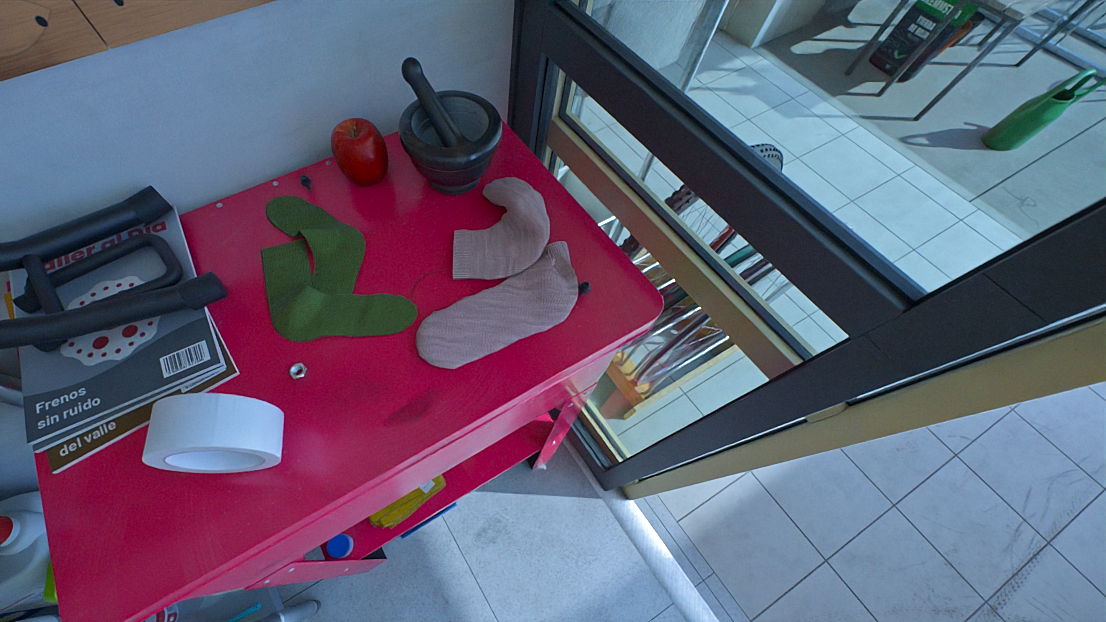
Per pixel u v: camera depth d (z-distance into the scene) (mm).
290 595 1122
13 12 335
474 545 1172
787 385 469
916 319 330
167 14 381
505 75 635
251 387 434
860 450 1281
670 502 1219
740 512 1208
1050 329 313
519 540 1178
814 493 1230
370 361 446
